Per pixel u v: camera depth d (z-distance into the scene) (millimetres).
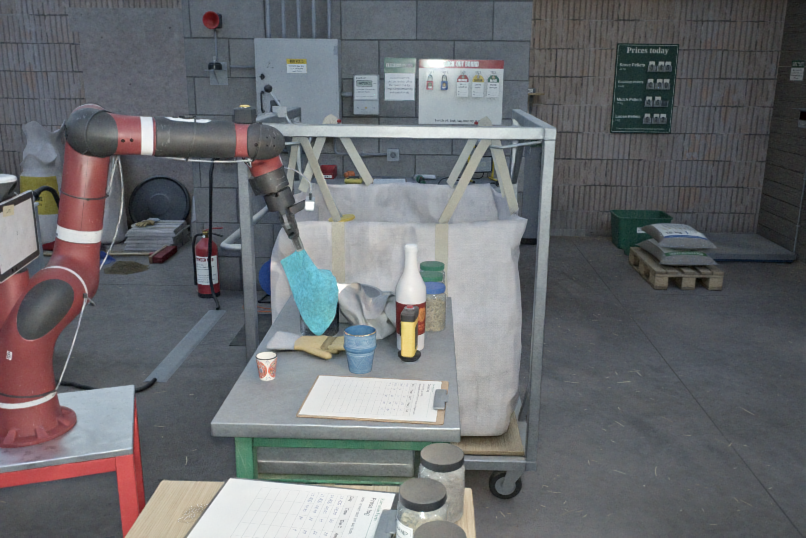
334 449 1693
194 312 4961
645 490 2930
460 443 2834
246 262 2576
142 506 2120
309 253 2666
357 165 3429
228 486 1304
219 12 4942
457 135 2440
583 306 5168
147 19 6882
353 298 2081
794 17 6540
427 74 5004
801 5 6418
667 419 3518
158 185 7221
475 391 2777
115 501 2820
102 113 1675
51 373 1781
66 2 6871
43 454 1693
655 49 6793
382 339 2077
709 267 5651
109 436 1777
